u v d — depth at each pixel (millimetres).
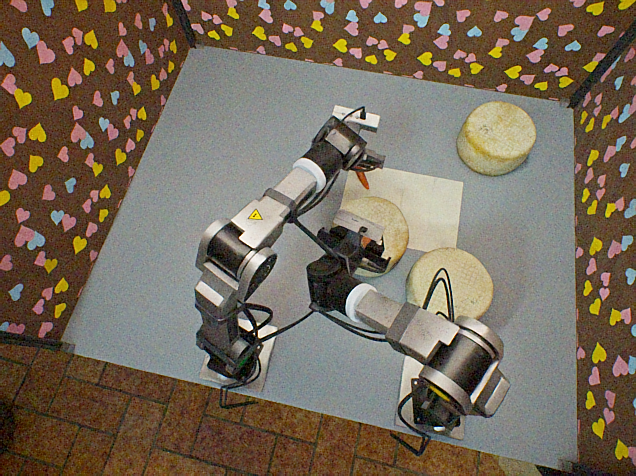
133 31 934
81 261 912
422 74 1130
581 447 789
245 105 1124
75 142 823
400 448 1532
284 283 934
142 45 977
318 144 614
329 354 874
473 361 450
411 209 999
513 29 944
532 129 965
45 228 789
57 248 831
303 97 1131
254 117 1108
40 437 1564
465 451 1525
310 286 638
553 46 962
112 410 1596
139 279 942
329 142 618
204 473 1511
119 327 902
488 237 969
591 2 848
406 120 1097
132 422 1579
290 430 1560
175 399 1607
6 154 675
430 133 1081
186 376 862
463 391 439
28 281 773
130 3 905
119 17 879
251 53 1194
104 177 934
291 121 1102
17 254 736
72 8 750
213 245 530
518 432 813
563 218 984
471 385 447
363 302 566
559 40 944
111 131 926
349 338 886
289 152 1065
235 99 1132
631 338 712
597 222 885
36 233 770
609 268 812
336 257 666
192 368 867
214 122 1104
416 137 1077
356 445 1539
